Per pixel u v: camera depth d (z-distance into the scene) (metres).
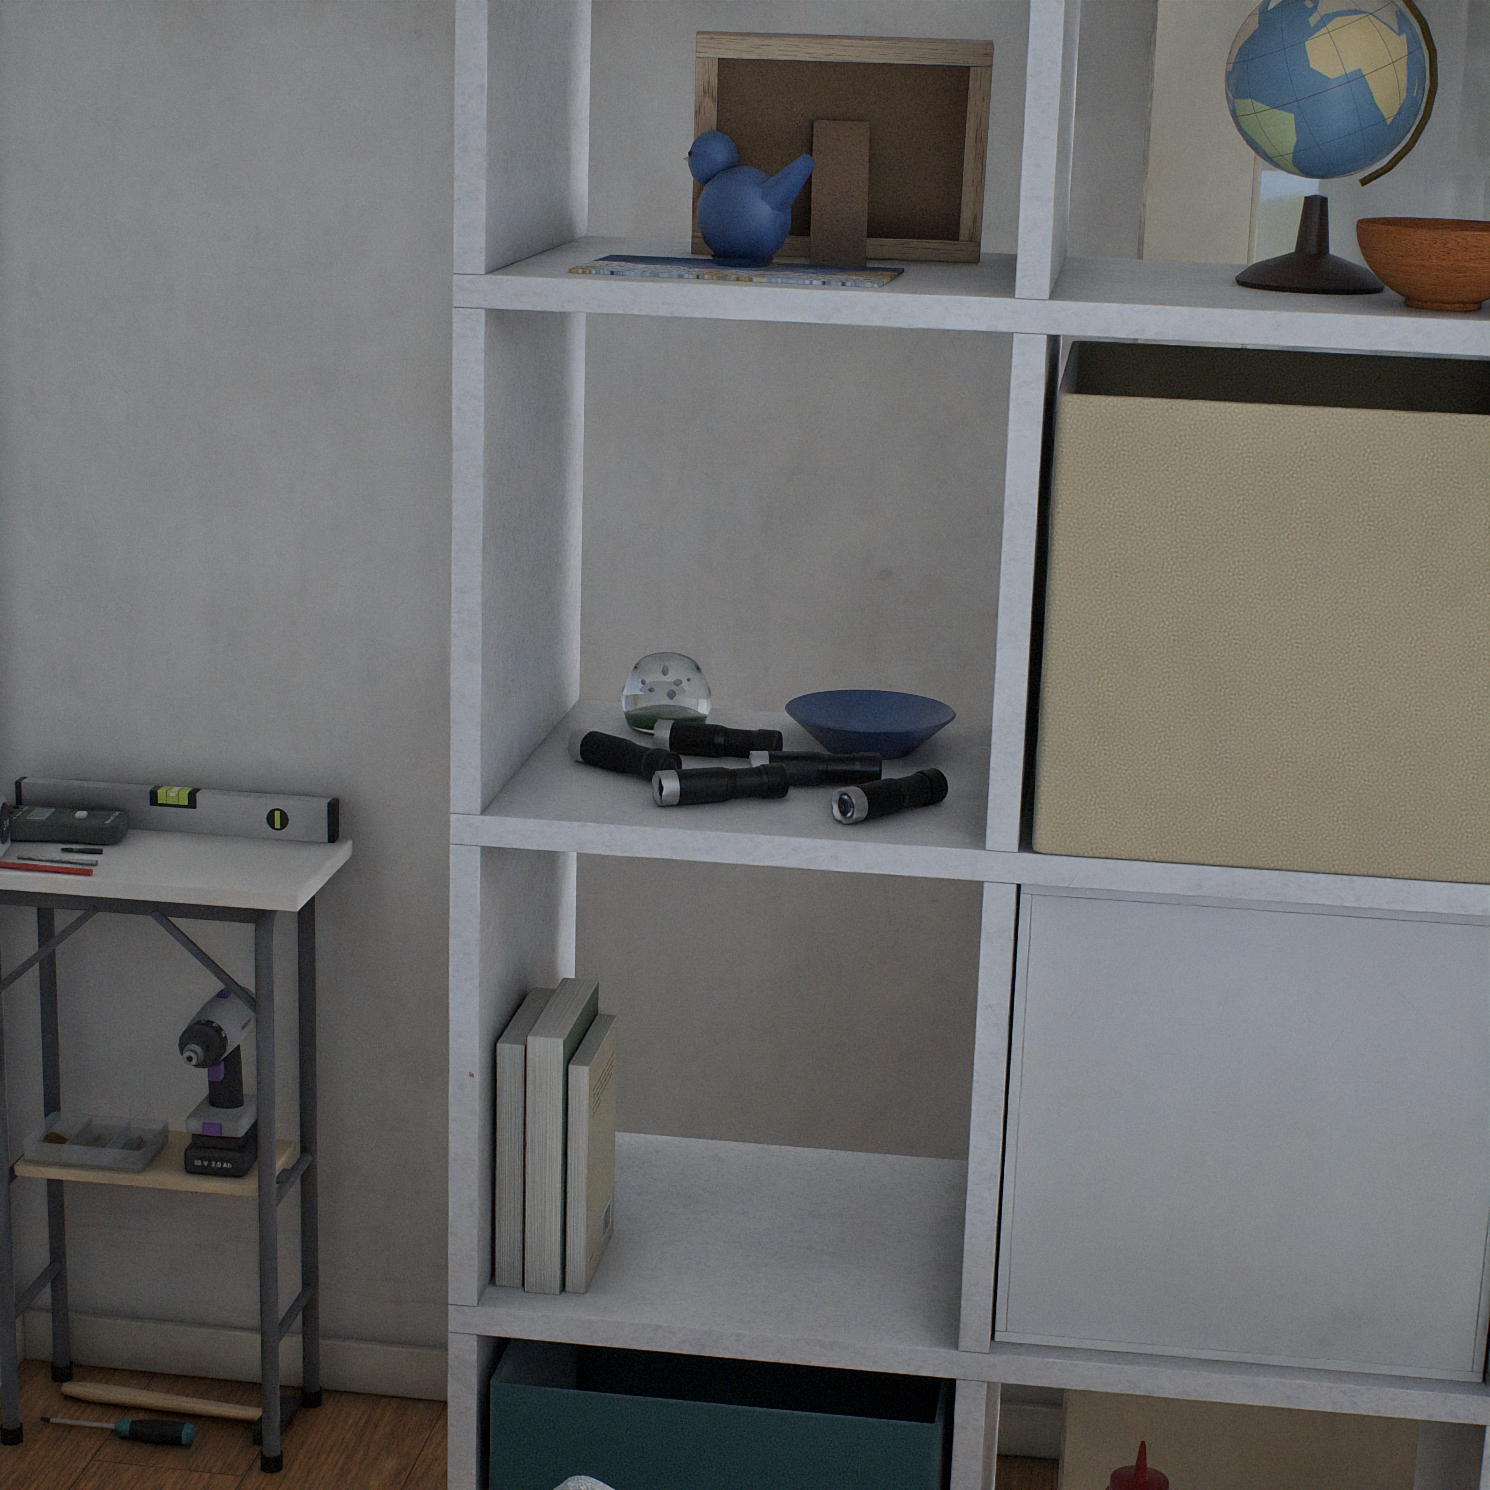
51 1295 3.634
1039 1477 3.501
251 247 3.325
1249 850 1.912
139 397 3.388
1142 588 1.880
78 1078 3.618
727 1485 2.082
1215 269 2.109
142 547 3.433
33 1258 3.691
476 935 2.007
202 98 3.290
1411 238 1.826
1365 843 1.900
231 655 3.451
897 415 3.267
